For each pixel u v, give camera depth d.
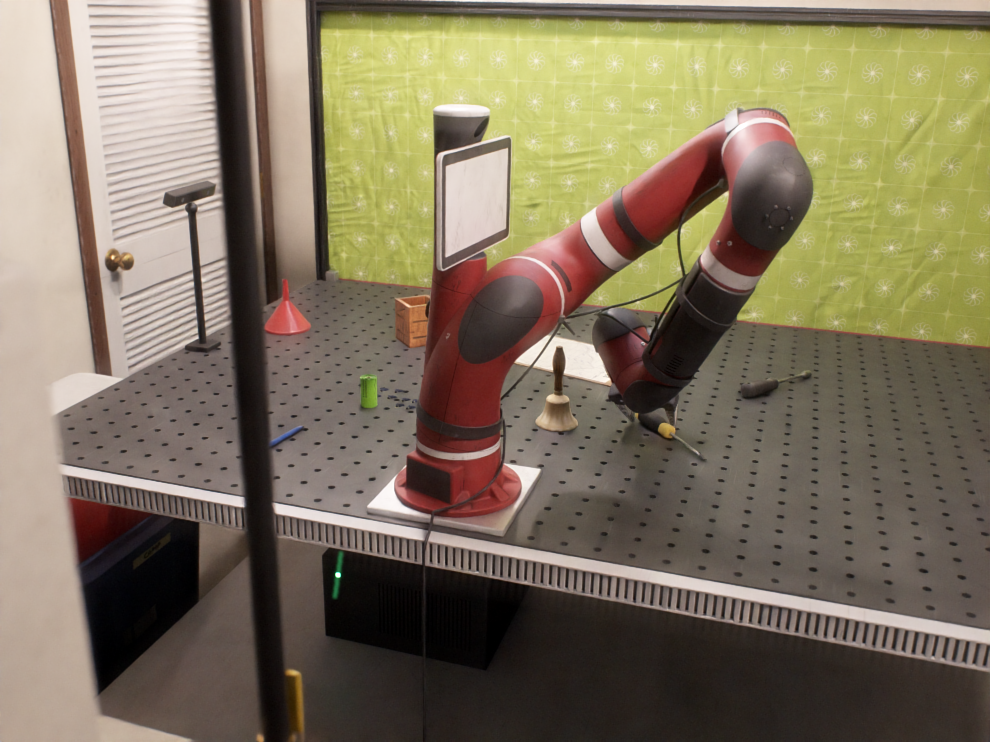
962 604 1.339
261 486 0.664
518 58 2.524
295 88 3.374
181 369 2.155
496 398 1.507
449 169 1.335
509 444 1.809
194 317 3.194
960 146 2.278
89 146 2.625
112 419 1.881
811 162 2.389
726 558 1.442
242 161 0.590
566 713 2.093
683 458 1.766
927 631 1.283
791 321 2.528
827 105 2.337
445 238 1.356
